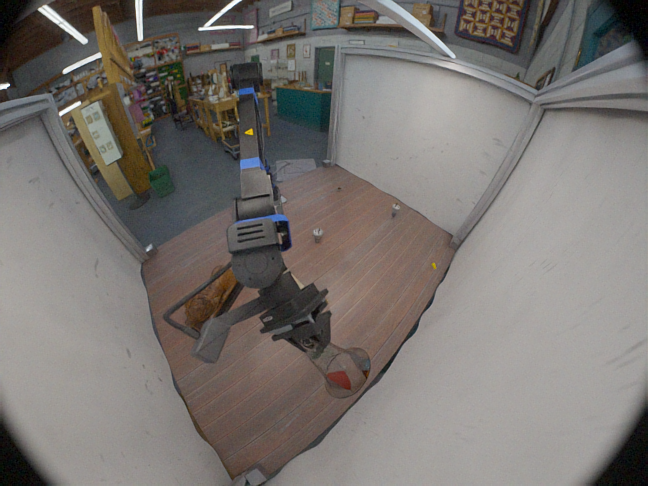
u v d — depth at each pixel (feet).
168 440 0.602
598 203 0.217
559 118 0.594
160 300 1.650
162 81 17.141
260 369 1.359
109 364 0.615
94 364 0.505
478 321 0.682
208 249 2.181
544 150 0.765
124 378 0.671
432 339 1.046
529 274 0.486
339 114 2.992
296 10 13.307
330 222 2.609
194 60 18.949
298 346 0.860
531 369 0.235
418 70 1.745
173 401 0.945
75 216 0.872
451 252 2.335
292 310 0.732
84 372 0.410
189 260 2.045
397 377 1.072
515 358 0.320
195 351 0.443
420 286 1.976
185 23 14.172
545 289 0.364
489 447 0.168
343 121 3.083
